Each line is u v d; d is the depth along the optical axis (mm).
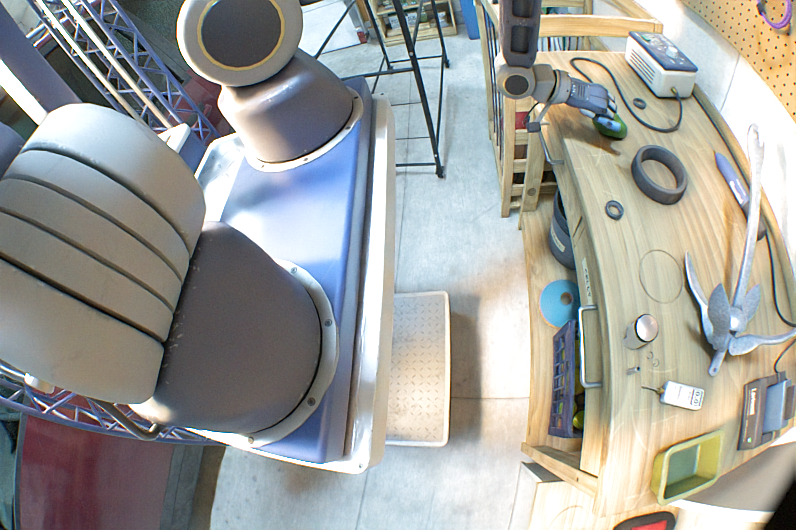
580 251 533
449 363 1033
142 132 115
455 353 1202
